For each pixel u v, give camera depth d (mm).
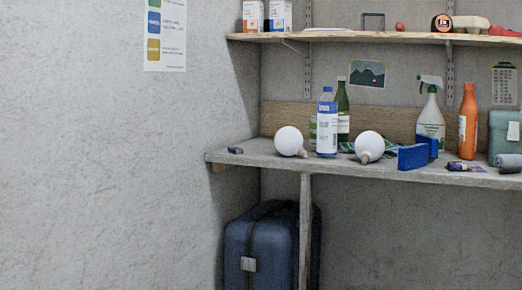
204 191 1618
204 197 1621
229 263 1630
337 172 1404
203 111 1576
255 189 1992
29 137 933
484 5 1532
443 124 1585
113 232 1204
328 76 1834
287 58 1897
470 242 1676
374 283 1870
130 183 1259
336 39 1624
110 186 1185
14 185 901
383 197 1807
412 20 1660
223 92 1688
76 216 1077
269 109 1947
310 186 1476
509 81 1532
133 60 1231
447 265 1727
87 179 1107
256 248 1572
